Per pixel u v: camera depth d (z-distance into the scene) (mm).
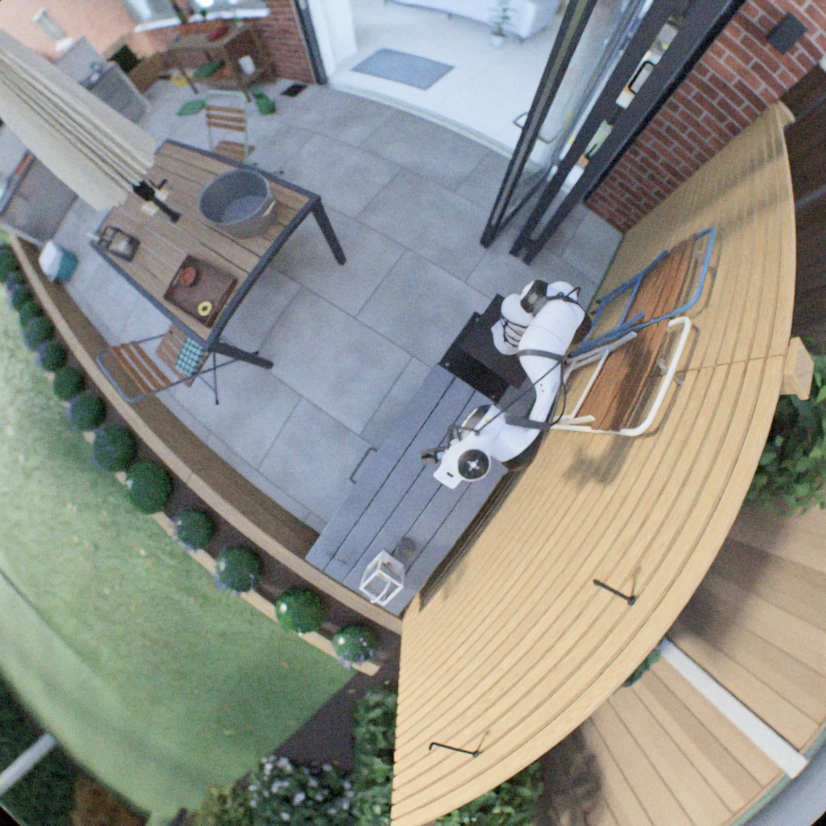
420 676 993
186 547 1447
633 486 749
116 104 1682
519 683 597
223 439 2009
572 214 2070
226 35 1342
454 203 2067
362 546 1443
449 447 792
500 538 1283
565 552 835
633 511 690
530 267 2052
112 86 1457
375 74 2118
